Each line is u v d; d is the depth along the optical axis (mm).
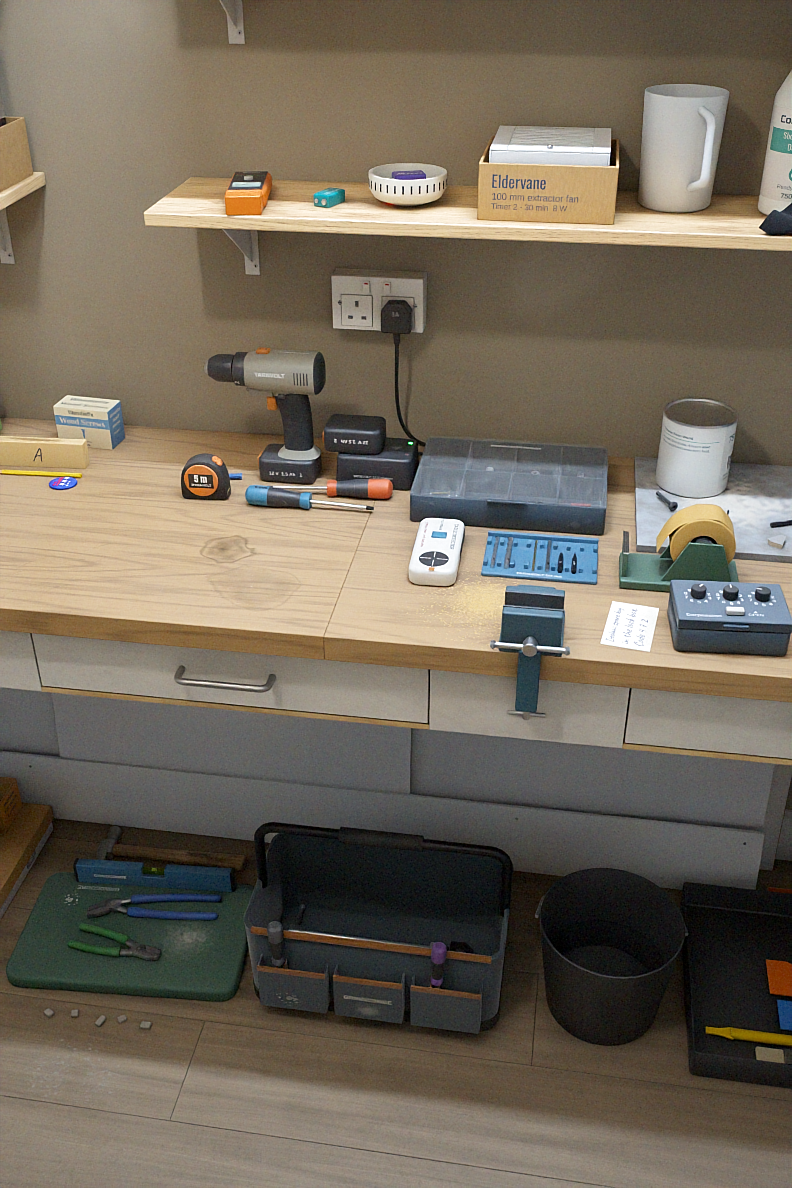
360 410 1996
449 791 2311
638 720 1541
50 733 2408
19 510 1812
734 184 1710
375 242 1841
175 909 2208
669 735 1546
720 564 1572
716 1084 1919
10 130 1765
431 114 1727
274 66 1728
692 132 1565
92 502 1834
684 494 1806
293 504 1803
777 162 1566
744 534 1711
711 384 1873
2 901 2216
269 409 1848
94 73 1775
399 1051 1976
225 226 1641
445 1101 1896
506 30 1652
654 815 2258
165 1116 1876
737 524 1737
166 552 1700
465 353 1912
